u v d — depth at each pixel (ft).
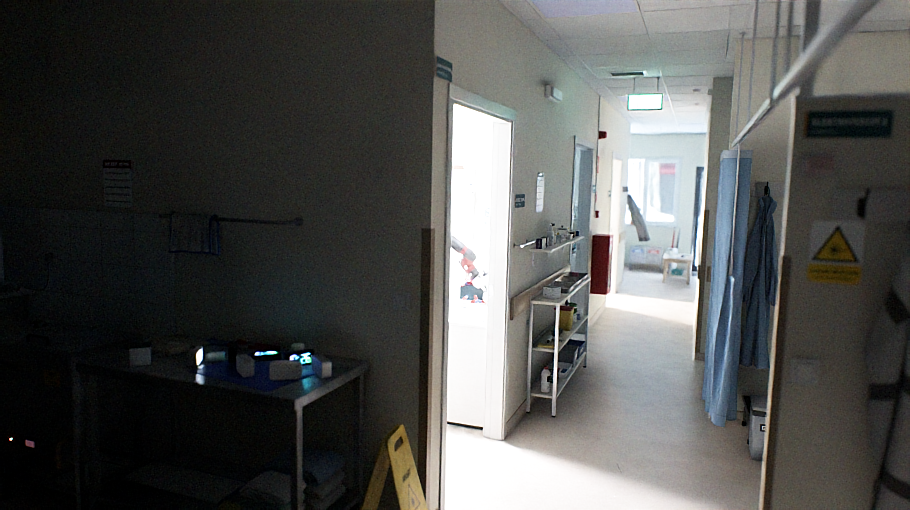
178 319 11.331
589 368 19.311
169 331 11.405
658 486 11.836
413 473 9.371
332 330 10.180
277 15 9.994
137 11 11.004
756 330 14.511
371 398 10.037
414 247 9.516
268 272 10.525
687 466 12.710
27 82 12.138
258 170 10.404
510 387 14.236
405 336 9.713
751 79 10.621
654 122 33.903
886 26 13.022
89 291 12.036
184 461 10.966
